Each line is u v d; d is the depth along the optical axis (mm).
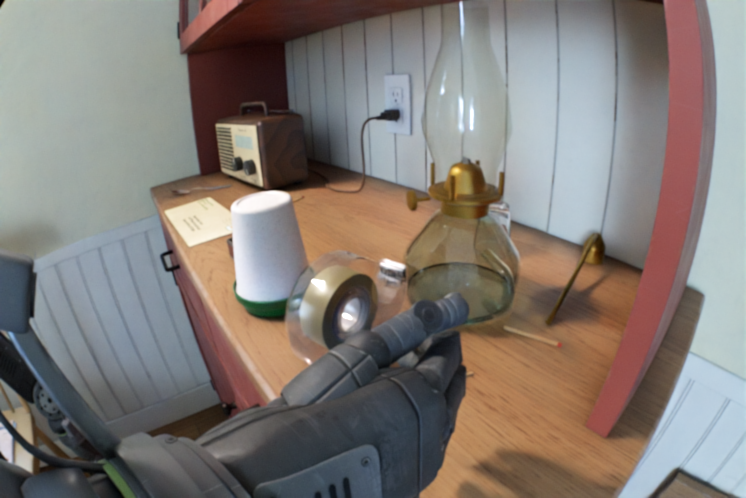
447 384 141
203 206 703
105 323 970
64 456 688
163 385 1162
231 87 920
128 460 65
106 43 715
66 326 875
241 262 352
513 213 567
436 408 122
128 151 883
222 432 95
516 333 329
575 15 371
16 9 387
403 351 142
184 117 959
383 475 108
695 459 378
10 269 52
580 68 399
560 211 498
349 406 110
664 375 251
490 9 466
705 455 359
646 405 228
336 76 819
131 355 1056
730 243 314
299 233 373
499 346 315
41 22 517
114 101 803
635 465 184
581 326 328
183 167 1010
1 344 318
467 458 217
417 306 151
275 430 96
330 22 690
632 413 224
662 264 159
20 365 343
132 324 1036
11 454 424
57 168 746
